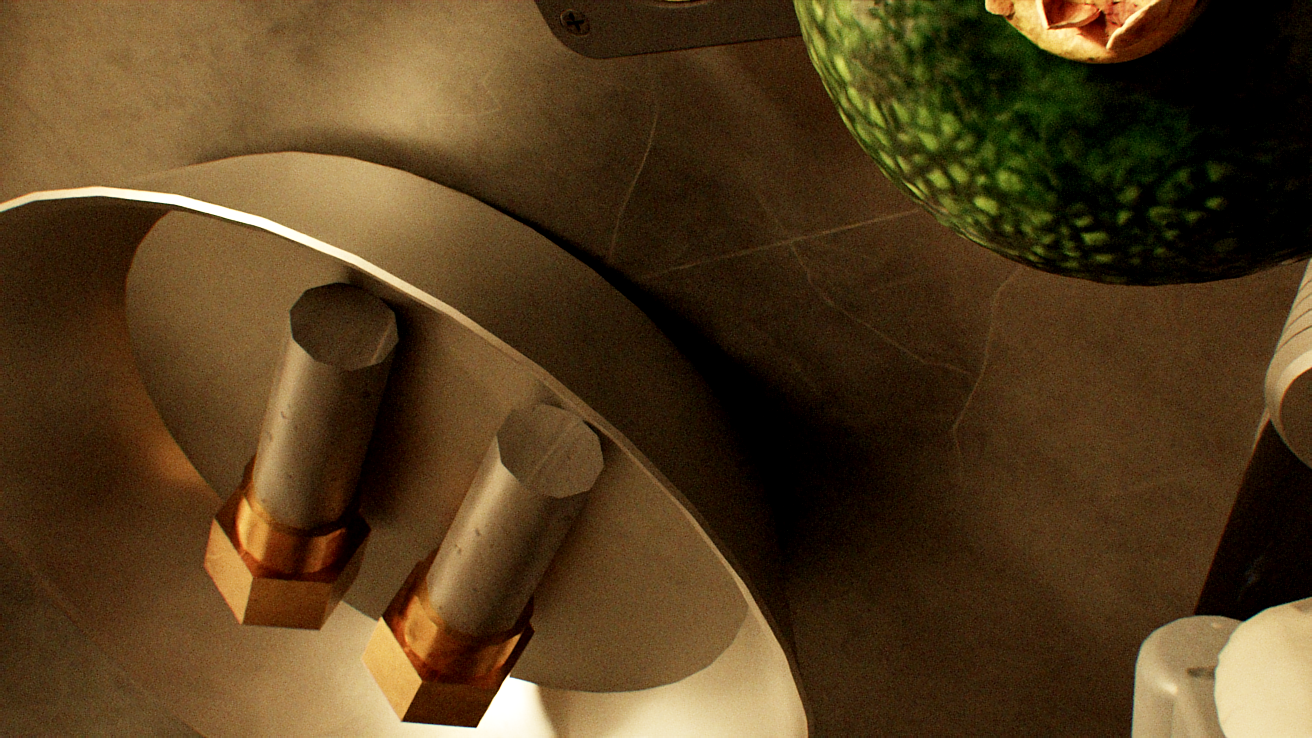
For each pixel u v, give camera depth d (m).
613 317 0.309
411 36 0.305
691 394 0.313
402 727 0.398
